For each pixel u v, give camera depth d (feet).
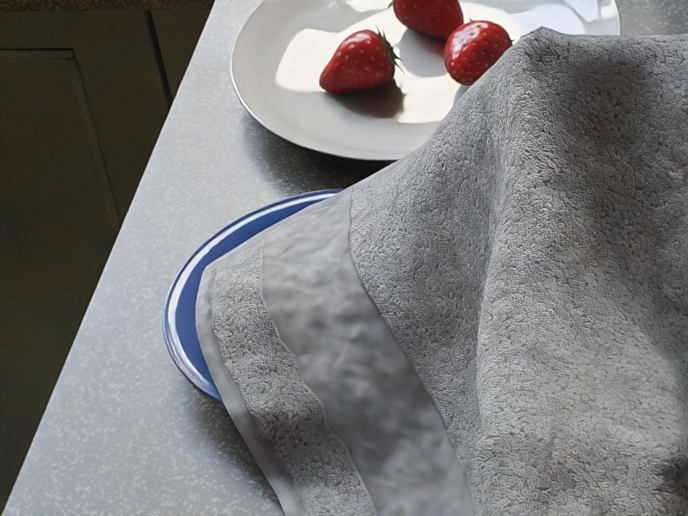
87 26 4.106
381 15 3.489
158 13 4.050
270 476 2.683
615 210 2.300
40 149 4.355
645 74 2.326
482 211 2.506
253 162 3.255
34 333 4.744
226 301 2.802
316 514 2.630
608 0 3.348
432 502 2.579
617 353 2.165
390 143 3.186
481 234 2.518
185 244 3.120
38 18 4.117
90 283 4.597
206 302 2.843
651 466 2.014
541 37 2.377
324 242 2.820
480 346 2.223
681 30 3.361
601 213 2.293
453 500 2.557
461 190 2.541
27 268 4.605
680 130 2.287
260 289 2.780
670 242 2.279
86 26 4.107
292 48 3.432
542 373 2.132
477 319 2.550
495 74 2.446
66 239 4.519
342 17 3.492
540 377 2.128
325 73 3.310
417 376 2.632
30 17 4.120
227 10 3.611
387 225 2.689
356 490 2.637
